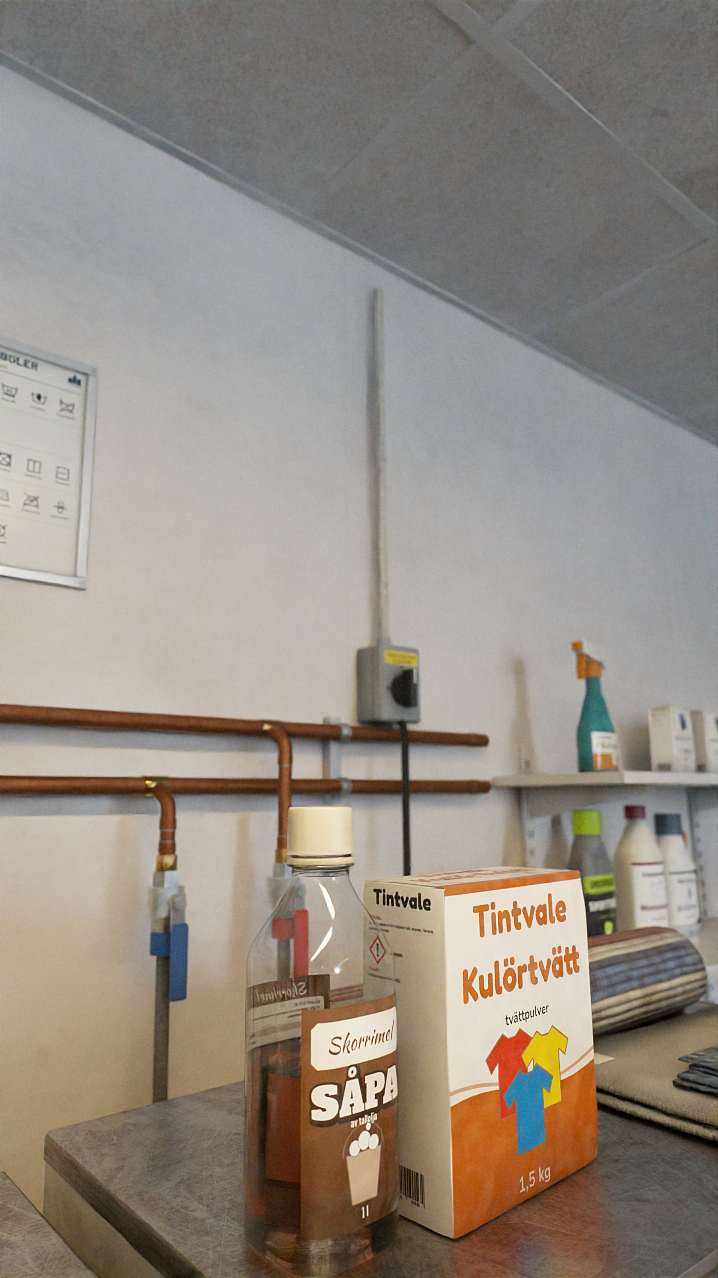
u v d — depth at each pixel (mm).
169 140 1201
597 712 1420
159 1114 687
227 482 1200
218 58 1069
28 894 936
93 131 1146
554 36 1042
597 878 1327
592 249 1448
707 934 1618
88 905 977
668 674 1914
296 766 1200
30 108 1089
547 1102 563
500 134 1196
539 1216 514
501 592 1566
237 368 1244
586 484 1814
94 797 1002
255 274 1295
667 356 1803
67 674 1004
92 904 980
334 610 1293
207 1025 1050
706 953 1422
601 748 1396
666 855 1498
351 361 1403
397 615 1380
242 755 1145
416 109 1148
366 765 1286
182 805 1075
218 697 1134
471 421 1588
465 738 1373
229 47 1054
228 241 1270
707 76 1102
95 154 1142
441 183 1290
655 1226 501
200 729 1061
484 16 1015
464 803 1413
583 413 1852
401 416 1462
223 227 1268
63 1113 924
